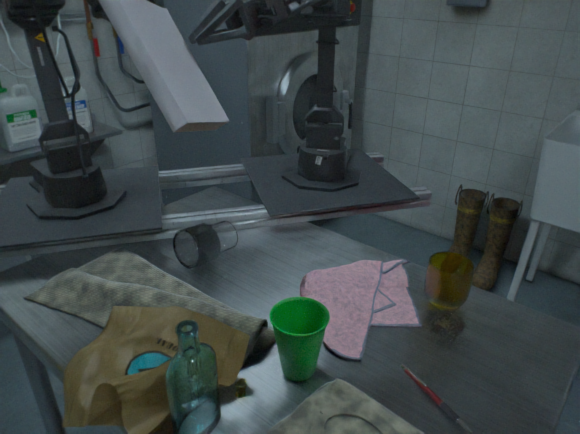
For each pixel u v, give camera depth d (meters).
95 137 2.288
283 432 0.575
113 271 0.924
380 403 0.648
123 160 2.747
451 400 0.654
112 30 2.413
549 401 0.653
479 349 0.745
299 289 0.884
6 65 2.119
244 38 0.644
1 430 1.600
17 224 1.000
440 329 0.787
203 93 0.651
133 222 1.015
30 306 0.826
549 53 2.159
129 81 2.625
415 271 0.943
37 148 2.122
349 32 2.533
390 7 2.567
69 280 0.860
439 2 2.394
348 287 0.830
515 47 2.242
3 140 2.064
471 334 0.777
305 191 1.174
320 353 0.734
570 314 2.209
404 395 0.661
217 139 2.326
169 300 0.782
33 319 0.795
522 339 0.767
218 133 2.305
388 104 2.782
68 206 1.051
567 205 1.792
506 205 2.425
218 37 0.638
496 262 2.421
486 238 2.440
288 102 2.242
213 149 2.372
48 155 1.020
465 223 2.460
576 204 1.769
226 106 2.201
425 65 2.557
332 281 0.833
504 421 0.623
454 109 2.539
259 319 0.735
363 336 0.762
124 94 2.625
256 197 2.337
